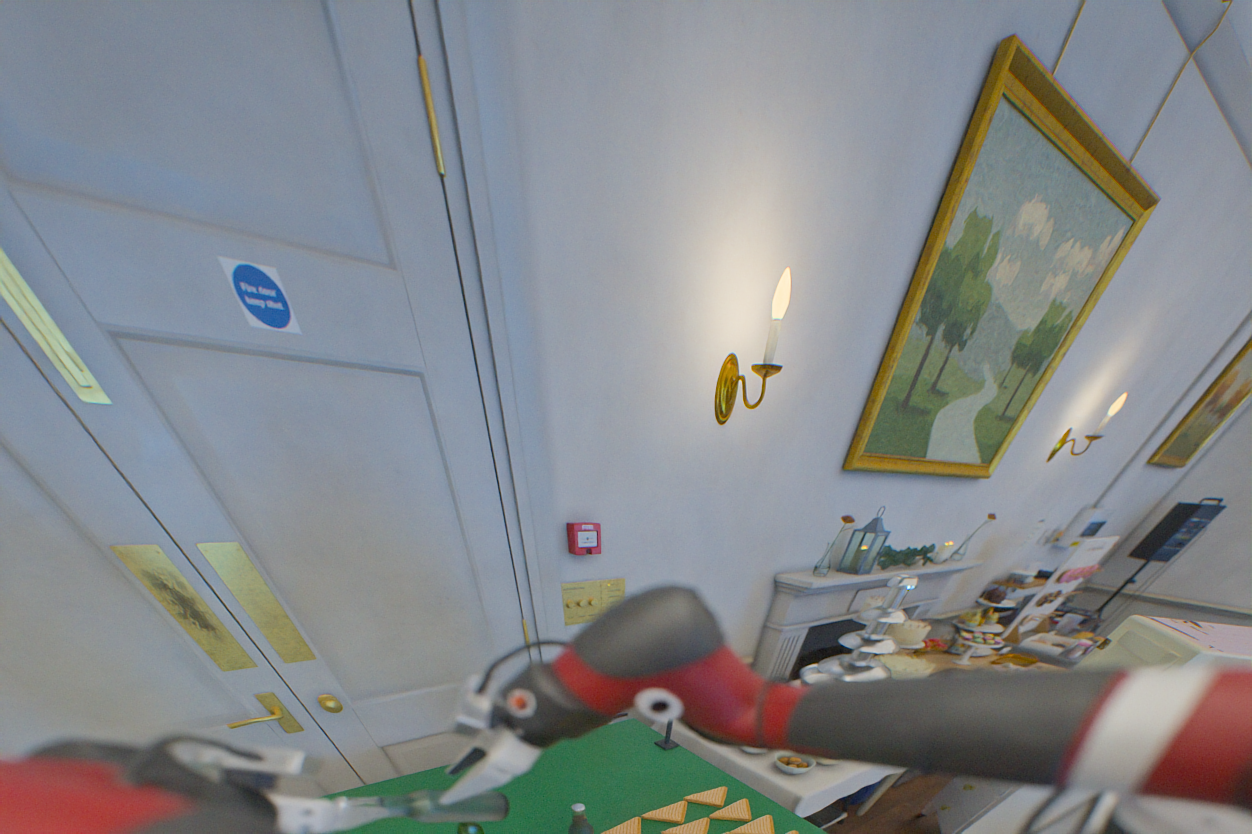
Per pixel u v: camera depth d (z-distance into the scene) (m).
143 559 0.813
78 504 0.729
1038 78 0.966
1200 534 3.451
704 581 1.580
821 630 2.198
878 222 1.039
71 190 0.553
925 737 0.275
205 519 0.818
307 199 0.639
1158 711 0.202
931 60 0.879
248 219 0.629
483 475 0.997
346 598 1.035
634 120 0.739
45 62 0.495
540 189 0.740
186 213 0.603
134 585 0.836
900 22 0.818
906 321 1.222
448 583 1.131
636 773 1.263
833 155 0.907
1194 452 3.071
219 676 1.016
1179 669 0.211
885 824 2.311
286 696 1.122
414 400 0.853
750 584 1.718
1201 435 2.929
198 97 0.550
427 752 1.495
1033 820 0.278
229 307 0.668
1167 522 3.315
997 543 2.565
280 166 0.611
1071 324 1.576
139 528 0.784
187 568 0.854
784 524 1.582
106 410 0.677
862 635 1.425
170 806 0.170
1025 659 2.426
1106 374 1.932
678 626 0.296
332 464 0.856
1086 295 1.514
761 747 0.396
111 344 0.640
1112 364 1.902
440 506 1.000
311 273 0.684
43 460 0.681
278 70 0.564
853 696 0.313
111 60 0.511
